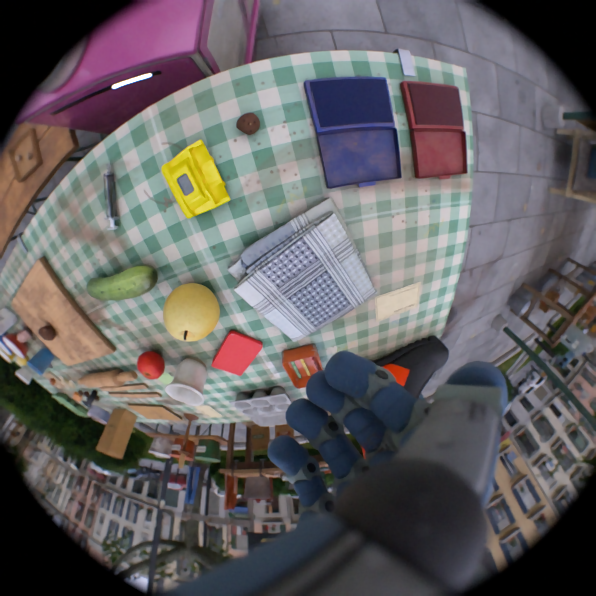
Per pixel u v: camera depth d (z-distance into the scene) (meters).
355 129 0.166
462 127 0.159
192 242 0.225
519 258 1.274
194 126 0.147
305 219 0.217
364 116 0.156
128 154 0.142
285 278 0.257
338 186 0.206
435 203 0.235
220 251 0.239
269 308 0.270
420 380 0.350
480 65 0.395
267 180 0.199
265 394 0.433
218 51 0.186
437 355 0.370
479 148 0.716
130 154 0.143
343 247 0.242
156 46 0.103
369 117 0.156
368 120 0.159
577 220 1.074
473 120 0.617
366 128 0.165
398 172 0.204
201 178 0.168
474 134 0.668
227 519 0.967
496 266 1.277
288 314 0.283
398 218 0.244
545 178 0.788
